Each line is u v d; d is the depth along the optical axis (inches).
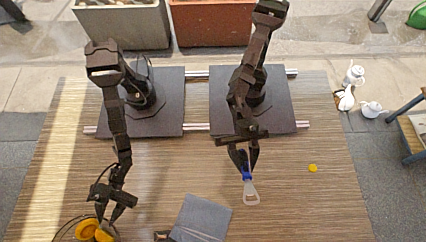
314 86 45.90
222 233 34.10
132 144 40.73
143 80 37.22
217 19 80.70
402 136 71.24
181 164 39.11
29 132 77.04
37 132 77.02
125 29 82.37
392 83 84.90
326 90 45.47
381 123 77.78
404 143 74.60
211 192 37.06
